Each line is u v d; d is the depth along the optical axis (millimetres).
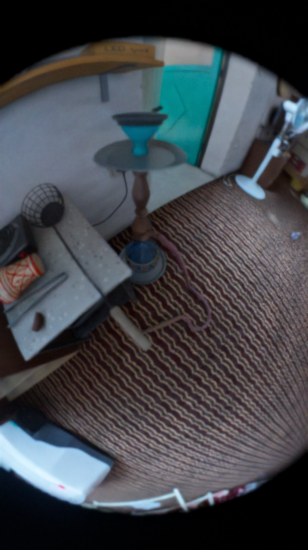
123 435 408
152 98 242
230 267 726
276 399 418
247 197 973
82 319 460
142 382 531
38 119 114
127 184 529
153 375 544
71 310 233
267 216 911
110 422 439
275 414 362
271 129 635
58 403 452
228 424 408
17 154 154
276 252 783
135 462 310
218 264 730
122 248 749
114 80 105
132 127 133
